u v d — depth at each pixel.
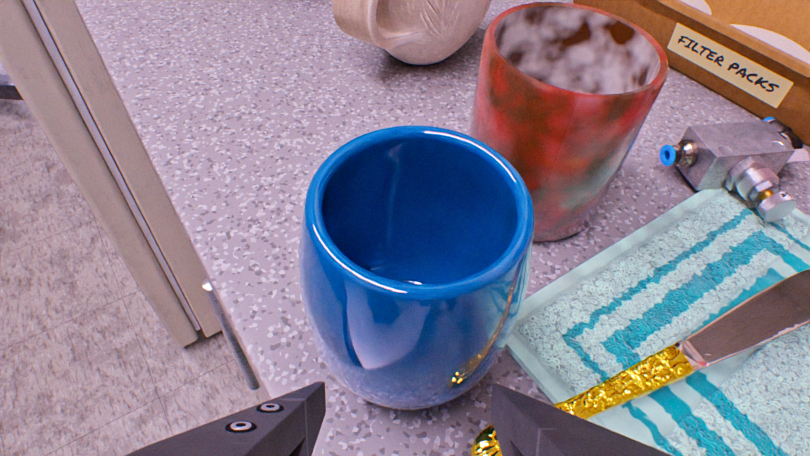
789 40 0.392
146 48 0.371
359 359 0.159
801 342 0.234
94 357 1.157
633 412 0.208
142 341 1.190
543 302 0.241
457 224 0.212
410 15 0.318
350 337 0.153
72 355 1.157
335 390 0.212
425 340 0.146
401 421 0.205
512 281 0.147
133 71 0.352
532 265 0.261
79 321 1.213
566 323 0.234
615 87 0.257
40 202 1.450
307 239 0.150
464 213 0.205
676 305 0.244
